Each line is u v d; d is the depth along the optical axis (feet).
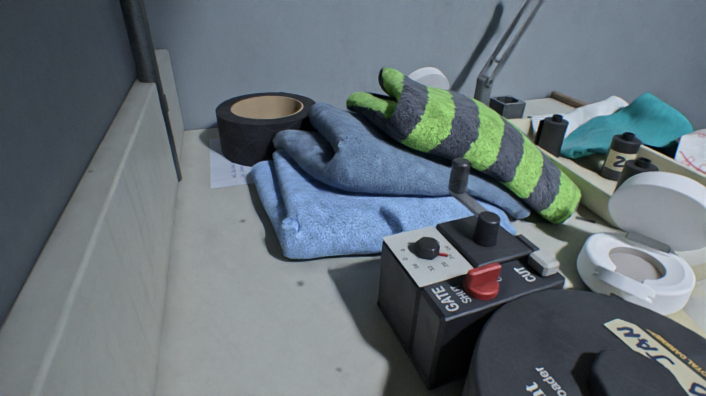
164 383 0.682
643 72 2.344
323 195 0.995
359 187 0.977
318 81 1.777
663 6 2.151
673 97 2.530
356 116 1.228
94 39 0.818
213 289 0.878
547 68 2.119
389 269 0.743
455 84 1.996
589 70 2.212
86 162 0.679
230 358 0.728
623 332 0.564
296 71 1.725
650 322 0.584
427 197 1.036
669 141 1.425
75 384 0.387
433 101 1.004
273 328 0.789
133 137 0.777
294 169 1.129
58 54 0.622
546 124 1.423
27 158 0.483
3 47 0.462
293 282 0.902
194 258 0.966
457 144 0.974
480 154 0.985
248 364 0.718
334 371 0.710
